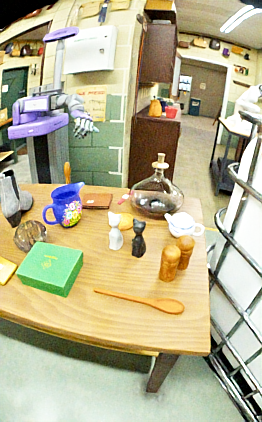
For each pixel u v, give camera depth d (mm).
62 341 1196
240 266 799
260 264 702
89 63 952
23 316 482
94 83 1183
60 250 580
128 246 683
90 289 563
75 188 698
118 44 924
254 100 1708
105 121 1417
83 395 981
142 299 542
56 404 912
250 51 2457
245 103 1804
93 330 484
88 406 939
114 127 1448
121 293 563
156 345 472
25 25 516
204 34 2395
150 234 730
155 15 867
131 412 943
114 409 947
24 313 487
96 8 558
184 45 2673
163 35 1002
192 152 3621
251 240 715
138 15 692
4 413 773
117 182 1785
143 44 1013
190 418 927
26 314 487
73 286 564
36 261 545
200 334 497
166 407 976
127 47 947
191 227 684
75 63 943
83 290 559
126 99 1279
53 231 708
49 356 1113
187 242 567
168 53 1150
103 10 591
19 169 2855
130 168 1939
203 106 7483
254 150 553
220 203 2413
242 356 888
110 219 607
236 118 2345
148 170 1935
